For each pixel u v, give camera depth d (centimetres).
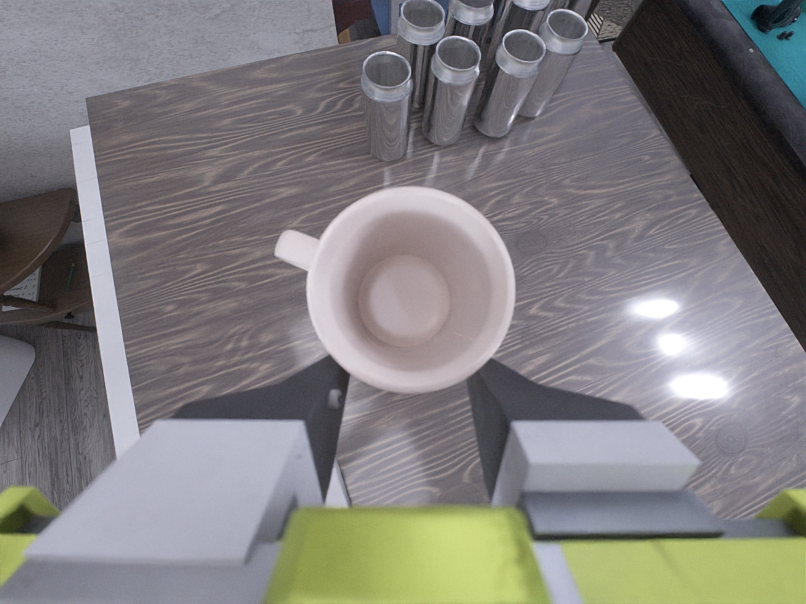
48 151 67.0
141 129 40.4
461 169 42.7
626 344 38.0
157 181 38.6
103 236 36.6
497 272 10.4
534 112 44.4
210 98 42.5
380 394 34.2
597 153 45.3
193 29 55.0
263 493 5.1
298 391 8.2
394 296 18.6
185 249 36.7
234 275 36.3
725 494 34.3
